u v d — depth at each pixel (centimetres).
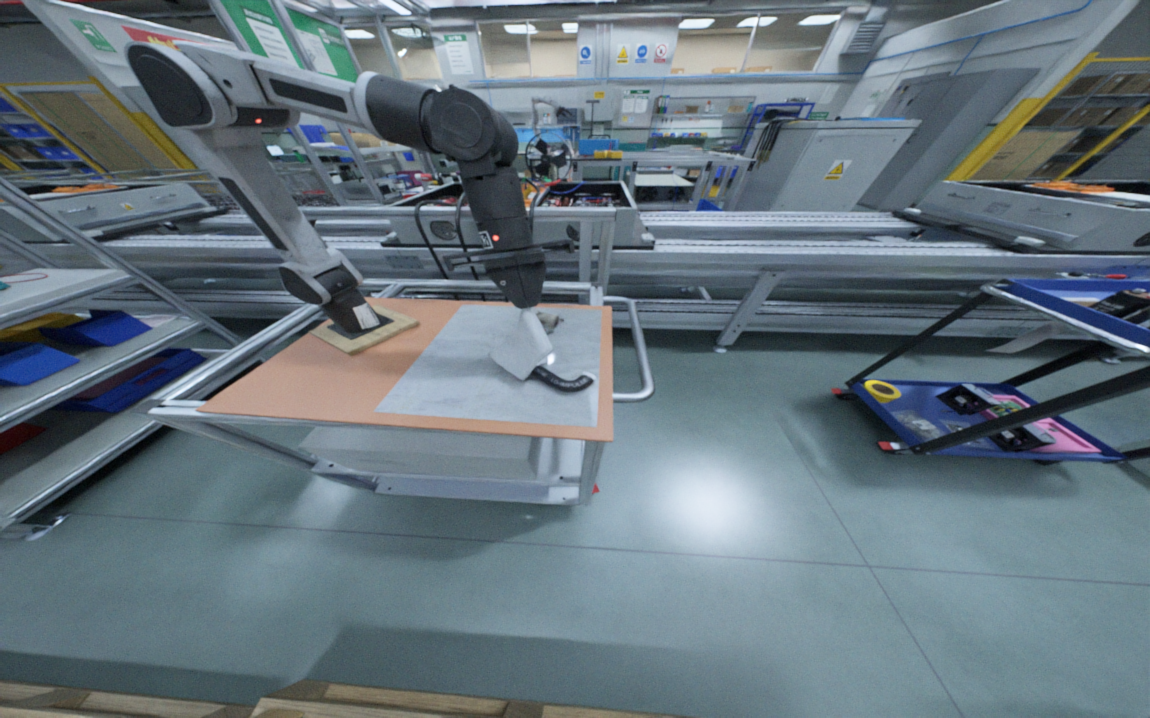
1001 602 78.3
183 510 99.4
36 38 553.2
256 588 82.1
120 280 106.4
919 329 148.9
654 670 69.0
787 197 216.0
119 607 79.1
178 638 74.1
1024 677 67.6
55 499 102.8
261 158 33.8
